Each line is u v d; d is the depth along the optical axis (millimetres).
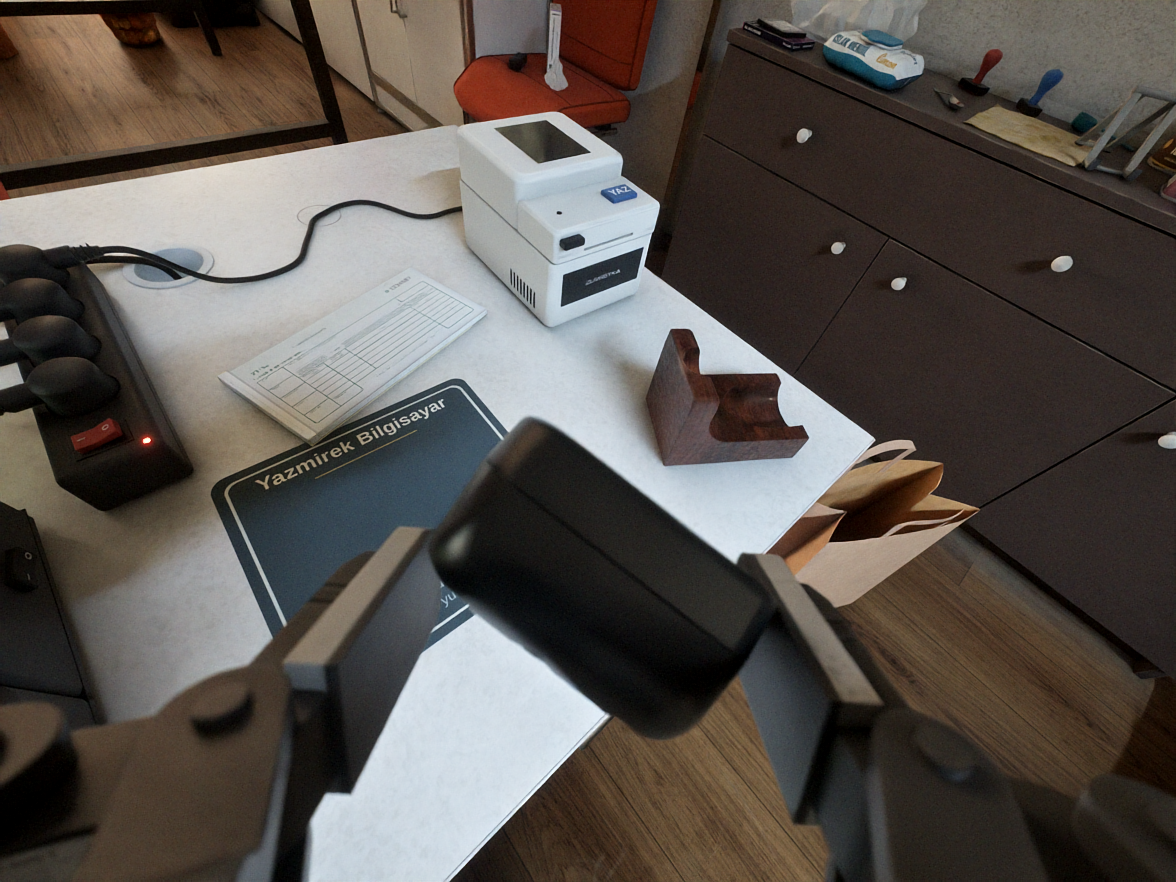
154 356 385
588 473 66
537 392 416
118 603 277
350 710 60
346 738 60
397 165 618
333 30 2286
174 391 368
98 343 333
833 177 1066
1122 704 1070
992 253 922
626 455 388
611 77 1601
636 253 458
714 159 1261
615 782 859
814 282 1216
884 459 1309
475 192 455
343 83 2495
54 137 1840
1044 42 952
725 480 386
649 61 1605
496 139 421
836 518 790
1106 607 1073
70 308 341
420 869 227
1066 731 1018
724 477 388
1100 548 1026
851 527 1081
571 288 434
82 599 276
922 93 966
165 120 2028
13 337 303
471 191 456
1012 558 1236
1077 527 1039
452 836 235
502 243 453
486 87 1549
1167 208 750
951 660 1077
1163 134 899
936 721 54
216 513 315
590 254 419
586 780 855
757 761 908
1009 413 1030
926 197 957
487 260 496
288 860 52
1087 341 881
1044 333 921
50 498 307
